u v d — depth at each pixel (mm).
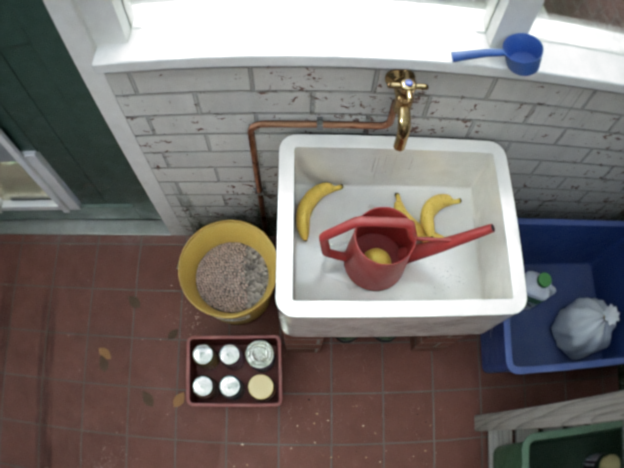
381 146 1051
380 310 932
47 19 793
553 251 1534
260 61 827
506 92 928
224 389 1372
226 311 1409
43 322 1542
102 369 1490
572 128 1026
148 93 948
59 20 738
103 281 1595
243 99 977
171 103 983
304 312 929
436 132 1077
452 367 1510
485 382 1492
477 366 1510
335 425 1450
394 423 1452
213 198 1395
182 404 1465
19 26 799
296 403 1472
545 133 1054
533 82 891
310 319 945
